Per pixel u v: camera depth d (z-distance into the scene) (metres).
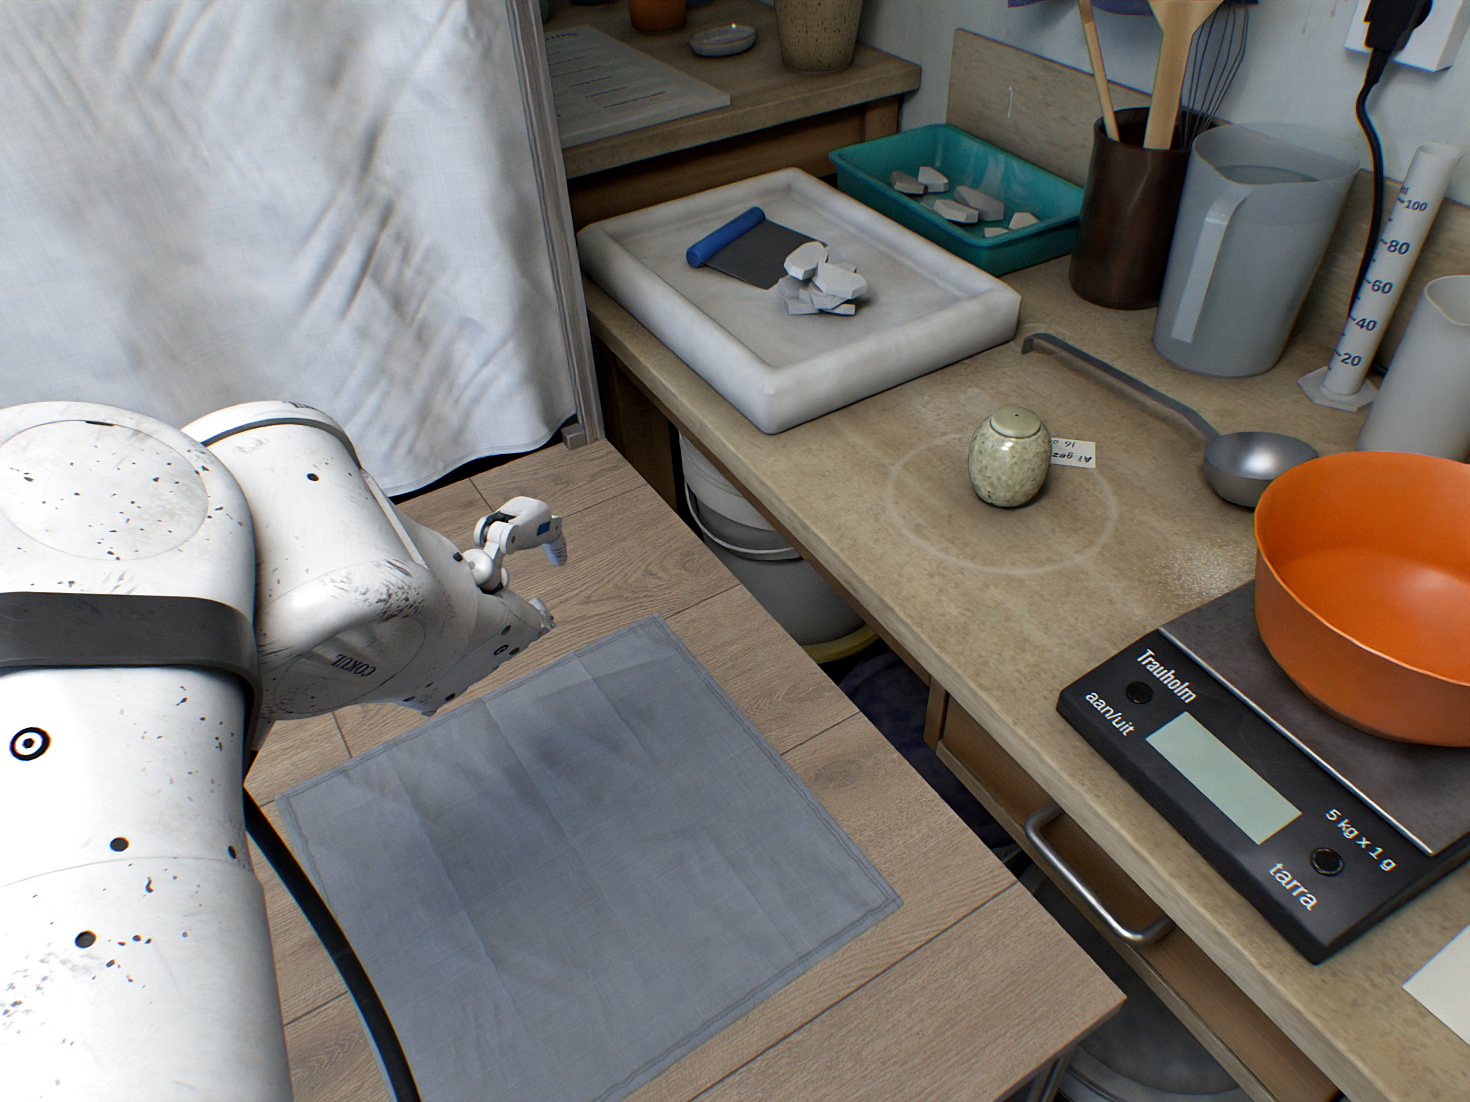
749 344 0.972
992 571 0.775
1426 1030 0.515
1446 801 0.558
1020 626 0.732
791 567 1.166
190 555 0.291
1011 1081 0.565
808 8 1.275
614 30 1.528
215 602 0.288
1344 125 0.911
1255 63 0.961
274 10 0.710
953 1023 0.589
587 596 0.864
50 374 0.765
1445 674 0.618
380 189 0.824
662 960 0.623
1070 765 0.642
